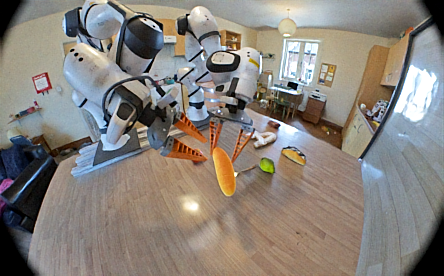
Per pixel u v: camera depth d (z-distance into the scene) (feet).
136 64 0.643
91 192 1.097
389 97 3.450
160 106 0.640
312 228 0.919
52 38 2.100
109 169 1.530
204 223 1.070
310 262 0.620
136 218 0.995
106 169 1.516
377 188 0.851
